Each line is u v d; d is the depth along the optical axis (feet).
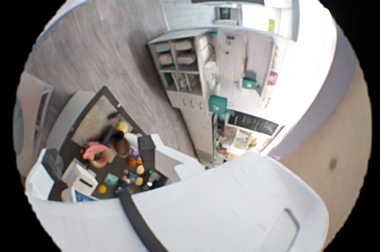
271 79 4.152
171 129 9.339
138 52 4.258
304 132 5.026
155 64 5.420
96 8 1.190
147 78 5.469
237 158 0.188
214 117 8.626
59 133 1.150
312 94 3.339
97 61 2.715
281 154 8.200
